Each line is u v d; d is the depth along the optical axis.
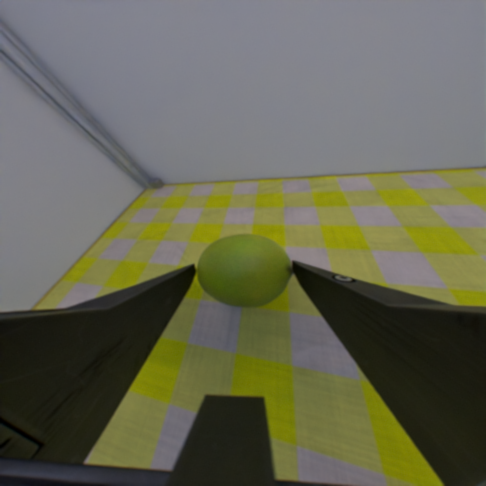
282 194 0.193
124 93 0.139
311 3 0.086
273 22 0.094
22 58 0.115
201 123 0.157
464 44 0.094
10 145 0.123
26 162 0.131
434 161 0.168
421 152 0.160
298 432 0.072
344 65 0.108
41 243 0.144
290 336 0.096
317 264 0.125
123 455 0.076
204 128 0.162
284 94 0.127
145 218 0.205
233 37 0.101
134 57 0.116
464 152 0.156
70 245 0.165
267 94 0.128
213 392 0.085
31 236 0.137
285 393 0.081
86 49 0.115
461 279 0.102
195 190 0.232
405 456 0.064
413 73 0.108
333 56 0.104
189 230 0.176
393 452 0.065
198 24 0.098
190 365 0.095
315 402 0.077
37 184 0.138
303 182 0.202
